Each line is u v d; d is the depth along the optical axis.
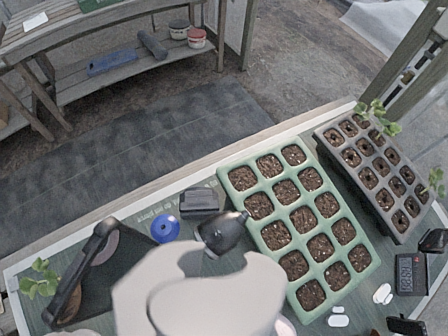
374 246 0.422
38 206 1.157
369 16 2.368
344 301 0.370
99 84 1.324
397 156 0.463
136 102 1.574
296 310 0.307
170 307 0.068
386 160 0.450
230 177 0.402
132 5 0.922
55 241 0.398
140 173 1.319
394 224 0.385
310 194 0.396
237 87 1.707
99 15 0.871
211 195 0.369
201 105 1.590
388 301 0.362
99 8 0.860
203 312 0.069
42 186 1.216
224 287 0.089
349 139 0.463
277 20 2.354
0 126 1.093
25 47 0.759
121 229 0.211
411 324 0.286
